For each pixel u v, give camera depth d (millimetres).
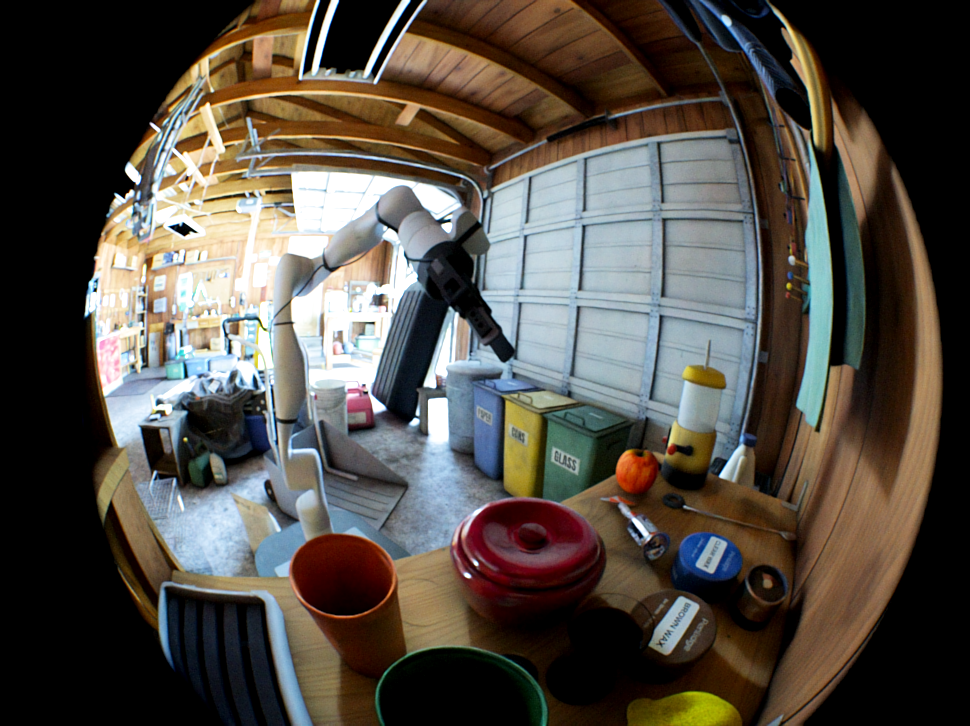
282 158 1930
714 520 354
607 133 1625
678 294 1417
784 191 577
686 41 627
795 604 126
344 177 2374
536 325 2341
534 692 84
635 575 272
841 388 211
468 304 316
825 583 84
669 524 363
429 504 1518
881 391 77
